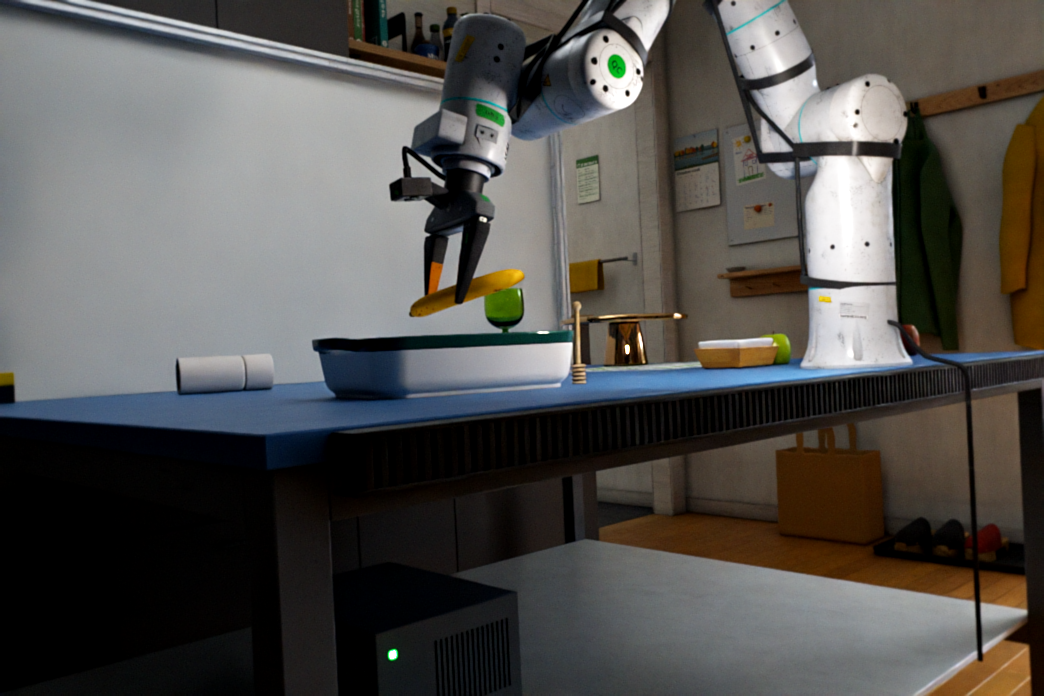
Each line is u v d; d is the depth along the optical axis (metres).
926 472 3.415
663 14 1.168
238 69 1.981
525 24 3.587
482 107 1.130
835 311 1.312
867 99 1.279
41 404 1.427
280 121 2.047
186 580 1.974
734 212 3.965
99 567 1.935
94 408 1.165
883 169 1.297
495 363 1.063
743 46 1.350
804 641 1.644
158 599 1.931
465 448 0.673
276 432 0.607
